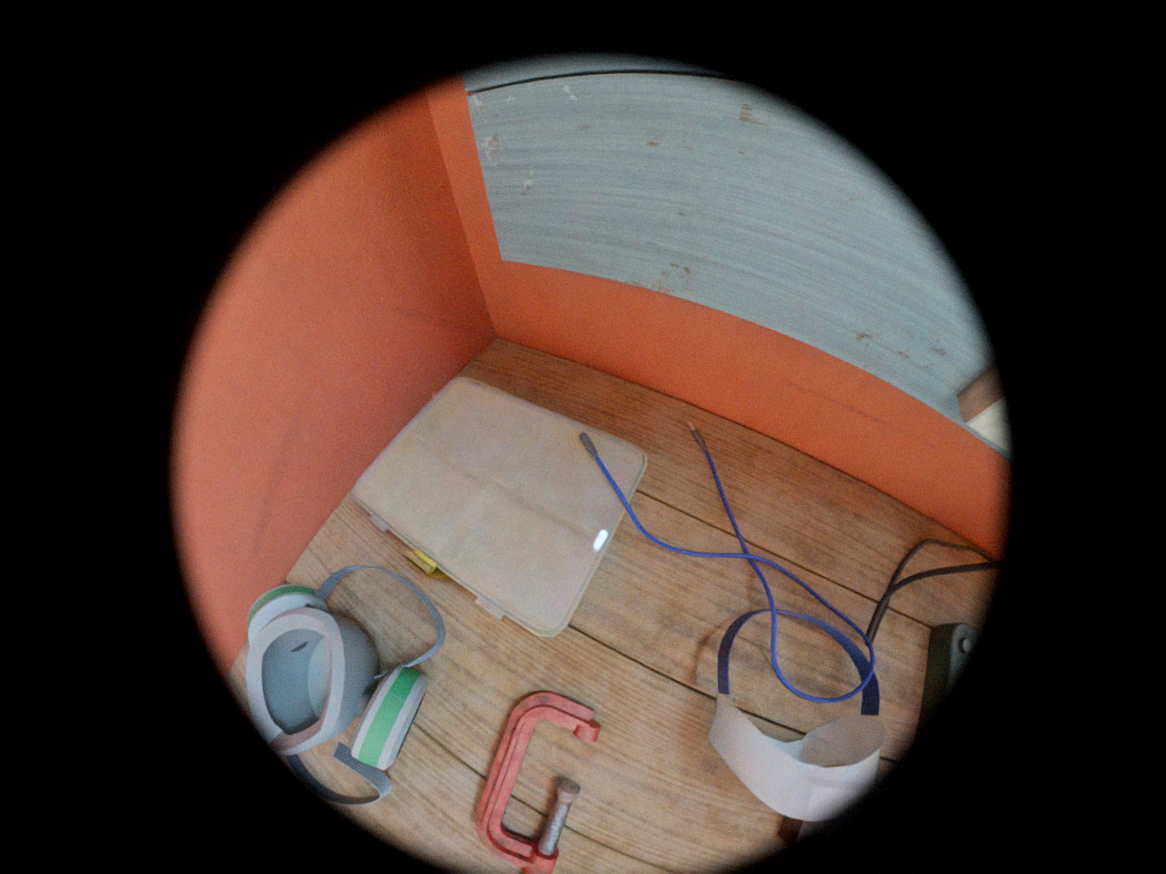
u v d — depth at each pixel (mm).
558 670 225
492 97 143
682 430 350
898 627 222
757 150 122
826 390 255
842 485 308
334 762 170
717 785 173
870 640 209
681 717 204
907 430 228
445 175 234
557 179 193
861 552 266
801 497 302
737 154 129
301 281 176
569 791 164
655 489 310
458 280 332
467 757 187
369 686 175
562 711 195
